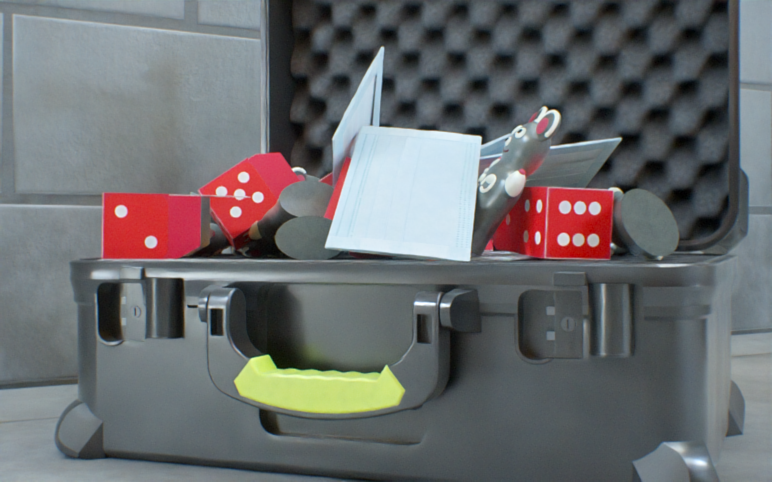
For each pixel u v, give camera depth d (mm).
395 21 1071
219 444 715
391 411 628
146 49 1172
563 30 1009
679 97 975
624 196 709
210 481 681
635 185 984
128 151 1161
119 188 1156
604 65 1007
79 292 759
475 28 1044
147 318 722
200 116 1205
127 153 1161
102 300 755
